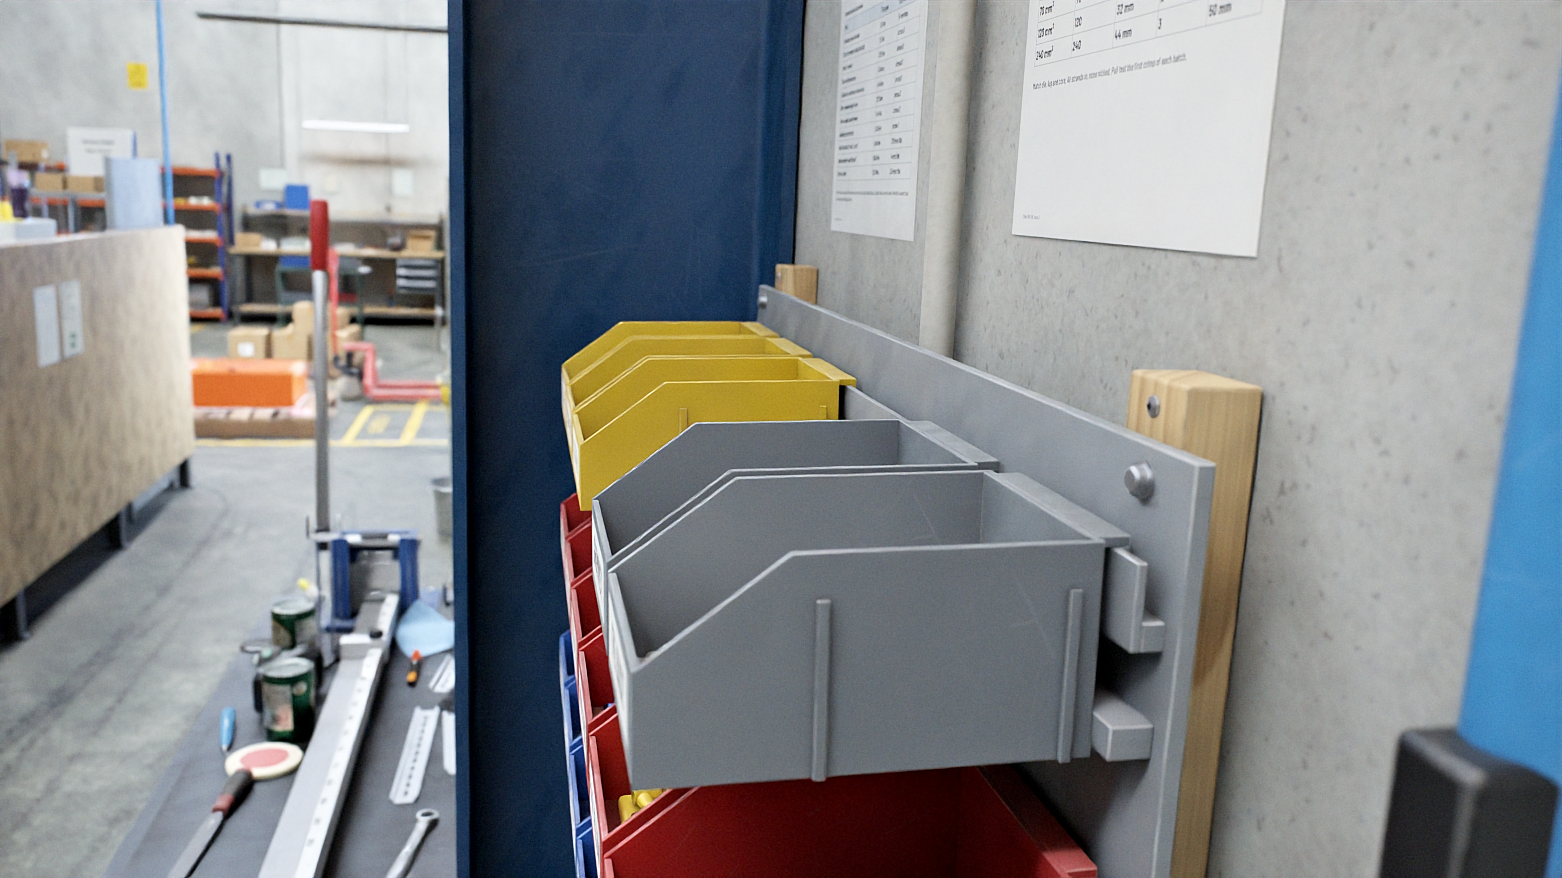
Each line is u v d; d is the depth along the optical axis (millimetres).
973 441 559
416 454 7967
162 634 4676
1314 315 378
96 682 4213
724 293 1169
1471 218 316
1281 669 394
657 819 495
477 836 1226
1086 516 426
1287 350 392
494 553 1175
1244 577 415
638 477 584
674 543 474
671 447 584
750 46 1128
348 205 15209
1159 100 468
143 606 4970
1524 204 299
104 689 4159
